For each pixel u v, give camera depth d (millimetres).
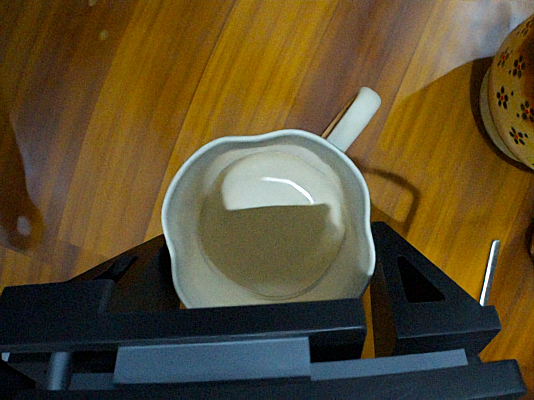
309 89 190
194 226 142
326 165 128
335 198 189
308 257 200
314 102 192
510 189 224
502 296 240
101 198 182
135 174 183
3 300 70
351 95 194
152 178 186
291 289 194
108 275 94
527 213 230
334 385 66
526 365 258
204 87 179
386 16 186
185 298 112
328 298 136
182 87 177
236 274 190
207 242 182
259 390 65
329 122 196
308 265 200
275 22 177
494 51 201
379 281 120
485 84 199
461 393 66
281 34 179
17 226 176
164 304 107
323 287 152
